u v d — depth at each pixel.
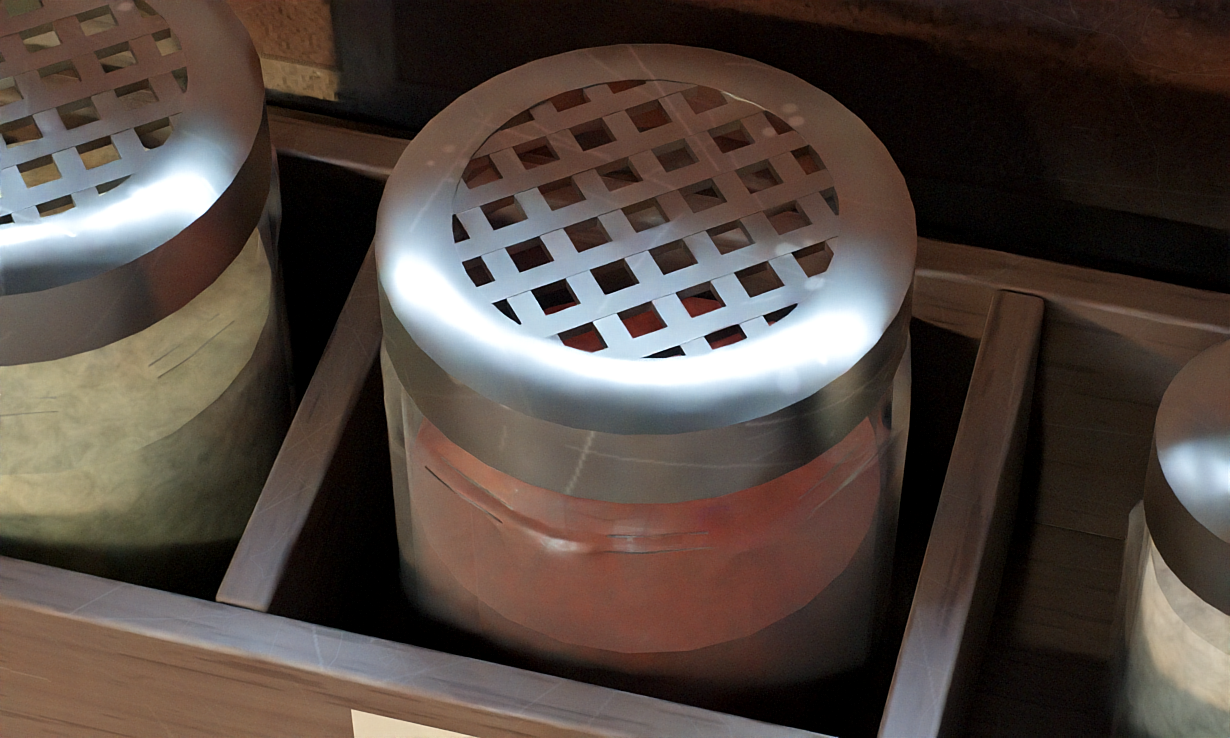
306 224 0.461
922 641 0.394
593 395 0.366
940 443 0.459
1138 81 0.491
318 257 0.466
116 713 0.411
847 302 0.375
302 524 0.408
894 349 0.382
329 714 0.398
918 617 0.396
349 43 0.530
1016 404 0.419
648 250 0.381
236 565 0.403
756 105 0.397
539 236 0.383
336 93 0.540
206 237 0.392
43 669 0.408
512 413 0.369
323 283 0.469
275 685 0.397
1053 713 0.444
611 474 0.371
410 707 0.392
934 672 0.391
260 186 0.403
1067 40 0.489
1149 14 0.481
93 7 0.410
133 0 0.412
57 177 0.441
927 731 0.385
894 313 0.377
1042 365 0.442
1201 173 0.501
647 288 0.377
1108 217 0.513
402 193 0.388
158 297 0.391
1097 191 0.510
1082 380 0.442
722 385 0.367
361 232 0.459
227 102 0.398
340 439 0.417
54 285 0.381
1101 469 0.454
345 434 0.419
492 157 0.392
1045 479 0.458
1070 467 0.455
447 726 0.393
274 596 0.401
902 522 0.467
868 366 0.376
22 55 0.405
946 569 0.401
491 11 0.517
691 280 0.378
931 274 0.435
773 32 0.504
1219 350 0.391
